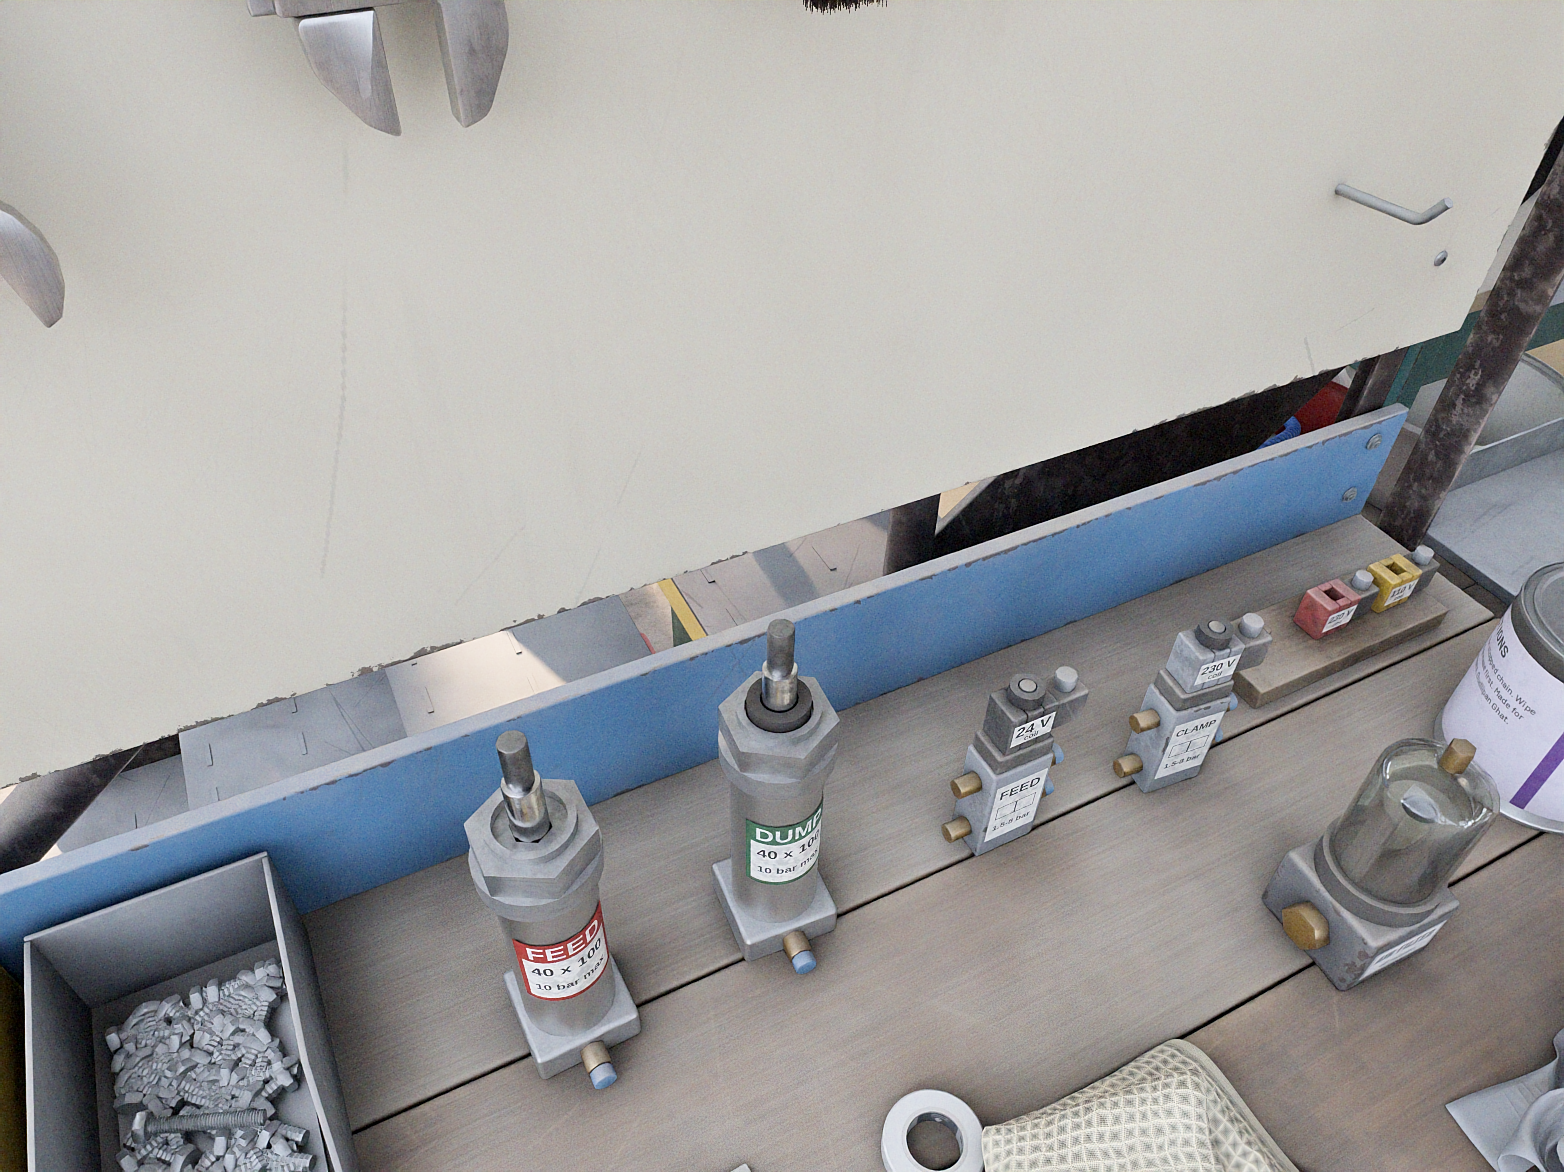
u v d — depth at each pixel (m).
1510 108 0.621
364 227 0.377
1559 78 0.624
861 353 0.515
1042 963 0.600
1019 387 0.580
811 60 0.413
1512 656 0.641
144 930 0.547
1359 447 0.820
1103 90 0.483
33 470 0.377
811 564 0.955
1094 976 0.595
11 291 0.340
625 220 0.419
